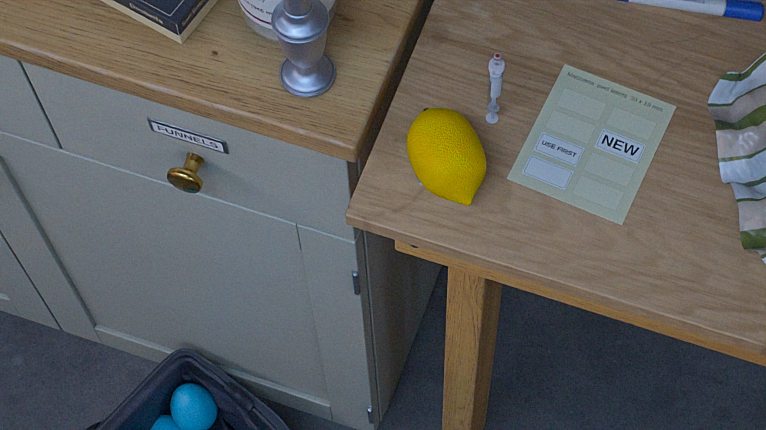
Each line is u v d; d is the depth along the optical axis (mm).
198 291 1619
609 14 1207
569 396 1975
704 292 1089
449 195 1100
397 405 1974
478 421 1808
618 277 1096
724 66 1181
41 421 1975
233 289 1572
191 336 1779
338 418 1847
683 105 1165
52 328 2038
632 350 2004
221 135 1218
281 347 1694
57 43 1180
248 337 1704
